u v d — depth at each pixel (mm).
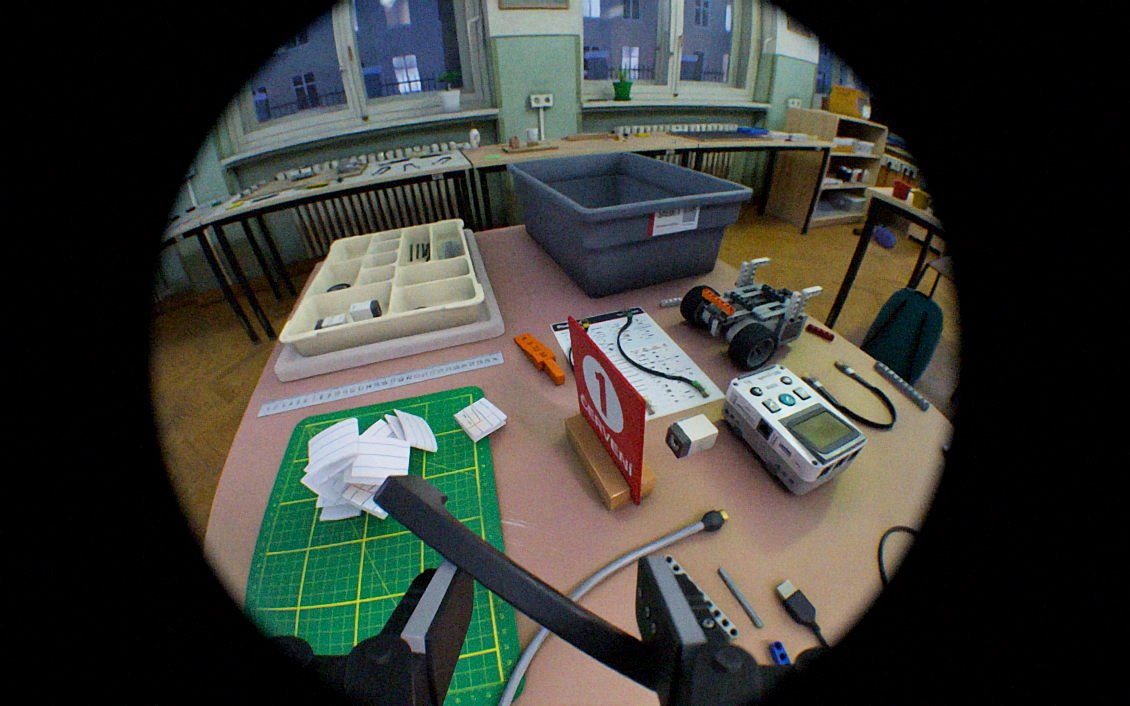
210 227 2010
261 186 1738
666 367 434
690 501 297
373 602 238
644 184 780
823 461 256
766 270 2208
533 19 1985
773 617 219
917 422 338
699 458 331
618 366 440
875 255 2393
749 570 248
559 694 195
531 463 336
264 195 1553
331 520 290
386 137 2233
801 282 2071
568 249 602
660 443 347
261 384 443
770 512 282
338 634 218
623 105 2433
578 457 336
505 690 191
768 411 305
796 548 256
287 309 2099
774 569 246
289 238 2368
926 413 346
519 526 288
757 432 312
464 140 2406
